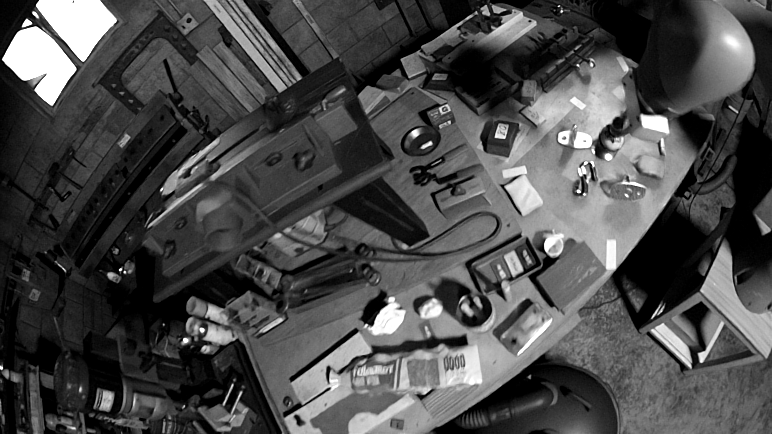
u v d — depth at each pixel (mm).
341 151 617
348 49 2288
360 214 721
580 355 1291
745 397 712
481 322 726
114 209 1586
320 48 2175
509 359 662
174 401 797
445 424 1394
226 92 1939
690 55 226
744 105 1138
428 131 1020
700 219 1247
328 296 860
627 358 1174
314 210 588
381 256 894
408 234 827
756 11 163
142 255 2374
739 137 1246
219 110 2074
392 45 2440
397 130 1082
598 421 710
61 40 1202
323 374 791
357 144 608
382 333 786
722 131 1305
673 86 285
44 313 1578
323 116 583
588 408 718
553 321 659
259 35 1799
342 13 2075
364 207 708
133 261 1514
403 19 2325
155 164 1600
